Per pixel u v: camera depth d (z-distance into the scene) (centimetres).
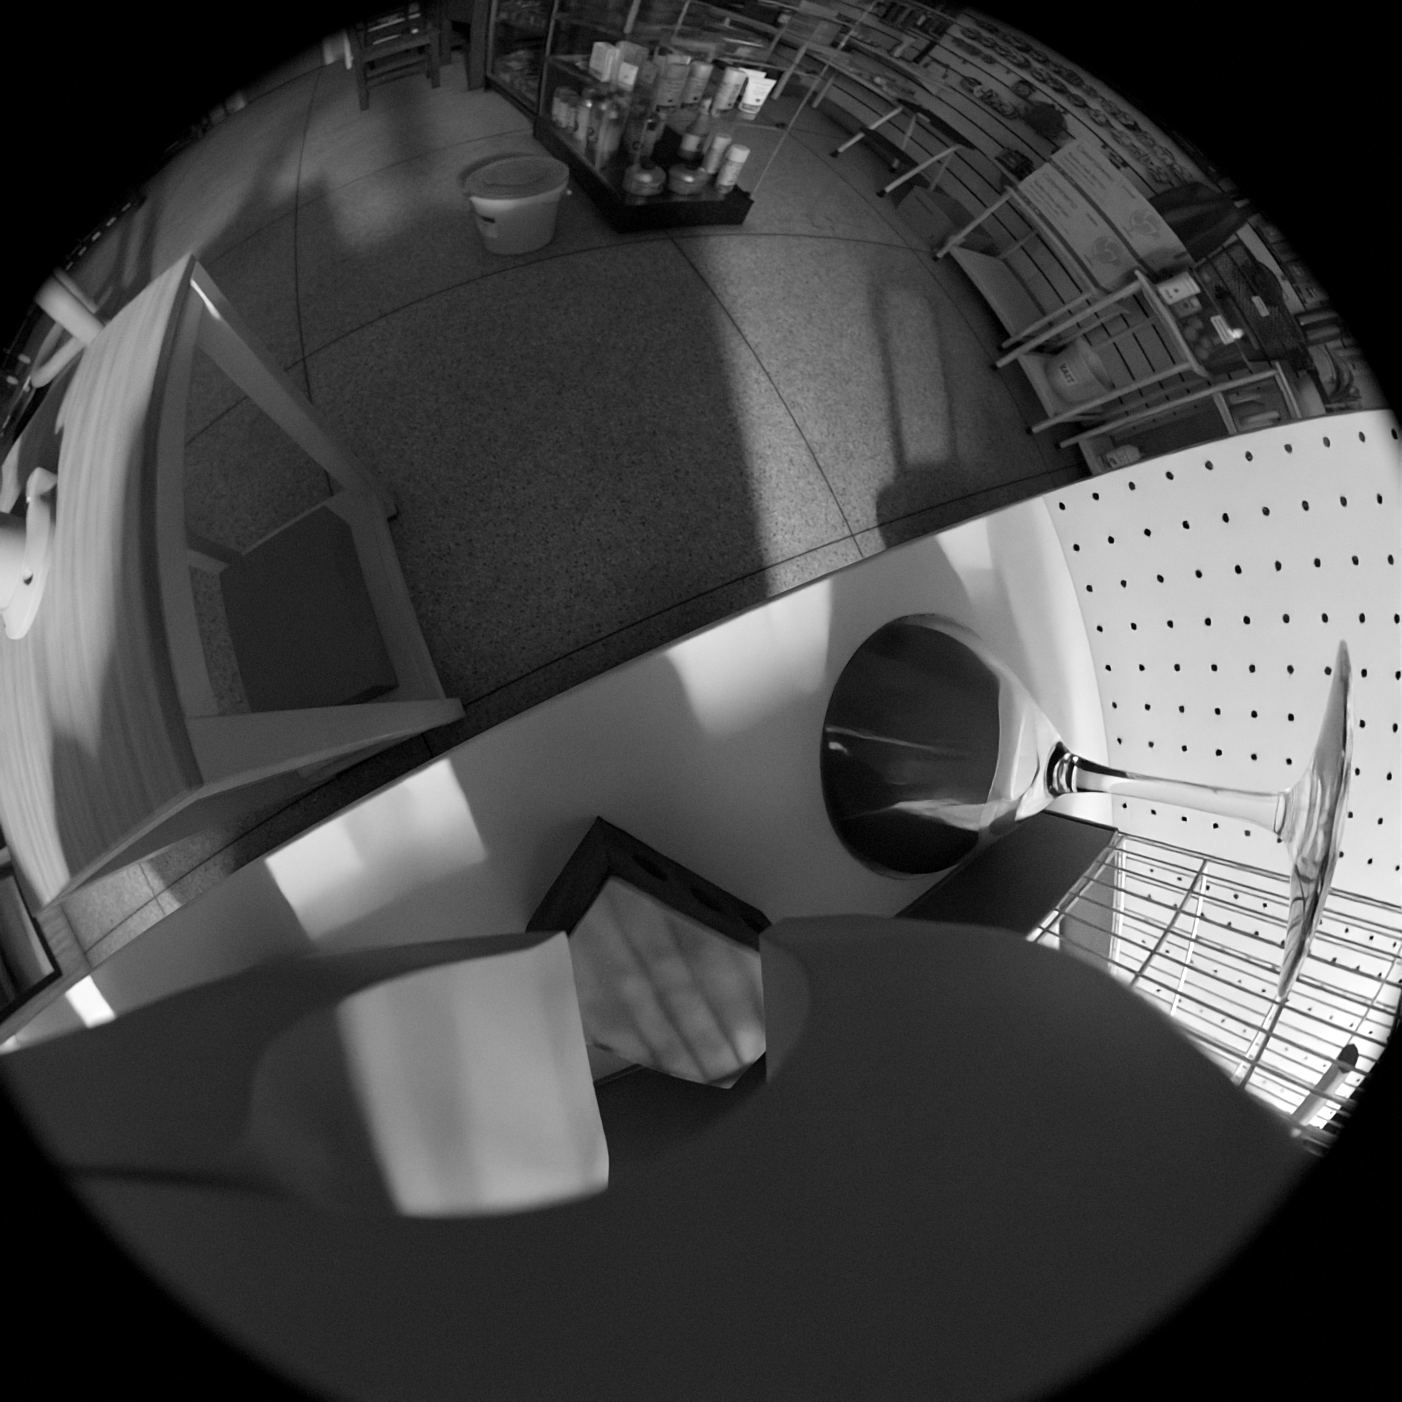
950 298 104.2
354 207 57.5
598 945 11.0
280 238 51.8
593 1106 7.6
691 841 16.7
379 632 64.3
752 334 89.9
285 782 58.1
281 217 48.5
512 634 84.0
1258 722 11.5
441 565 79.8
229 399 60.7
